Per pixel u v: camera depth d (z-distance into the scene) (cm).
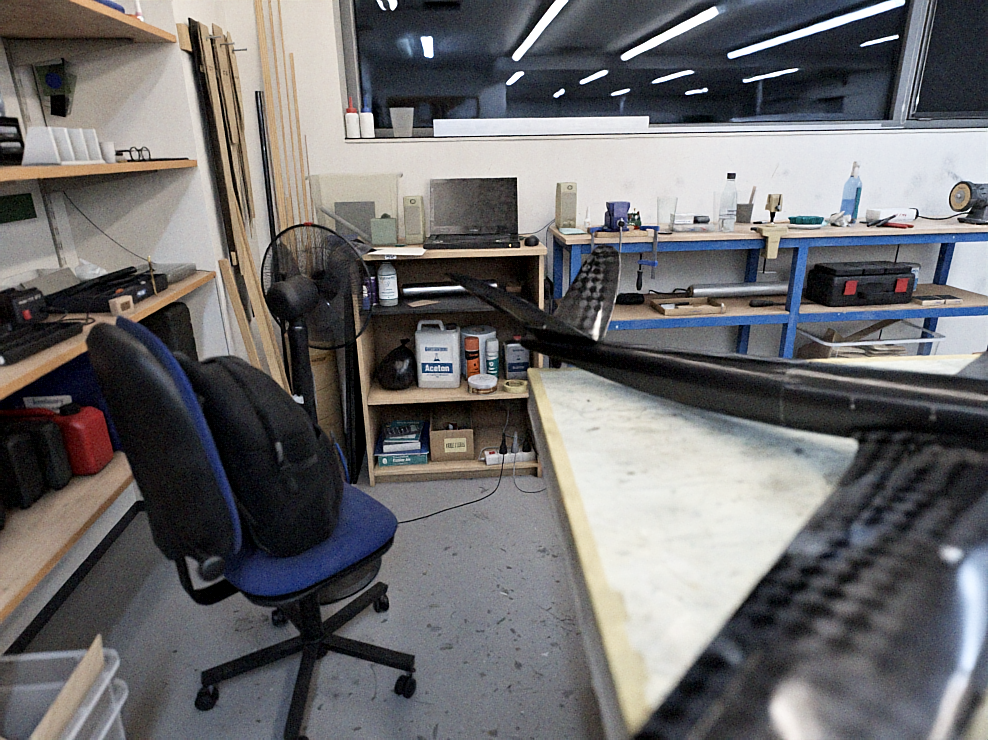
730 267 293.3
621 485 103.2
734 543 87.7
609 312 150.5
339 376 296.0
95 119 203.3
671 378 126.3
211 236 218.8
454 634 184.9
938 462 81.8
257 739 153.0
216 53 218.6
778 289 278.0
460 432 268.4
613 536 89.8
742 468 107.8
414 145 264.3
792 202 285.3
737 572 81.8
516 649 178.8
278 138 259.2
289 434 130.8
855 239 244.7
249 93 252.7
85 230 214.5
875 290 258.0
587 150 270.5
